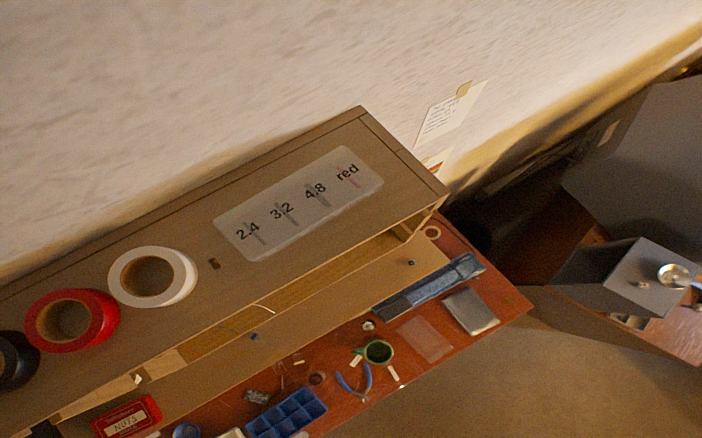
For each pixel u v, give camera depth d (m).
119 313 0.298
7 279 0.300
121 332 0.297
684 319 1.115
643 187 0.918
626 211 1.022
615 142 0.951
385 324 1.064
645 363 1.834
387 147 0.331
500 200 2.031
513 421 1.781
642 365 1.832
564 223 1.454
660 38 0.782
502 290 1.082
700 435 1.759
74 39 0.154
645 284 0.838
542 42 0.441
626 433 1.764
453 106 0.482
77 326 0.298
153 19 0.164
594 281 1.136
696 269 0.873
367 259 0.656
